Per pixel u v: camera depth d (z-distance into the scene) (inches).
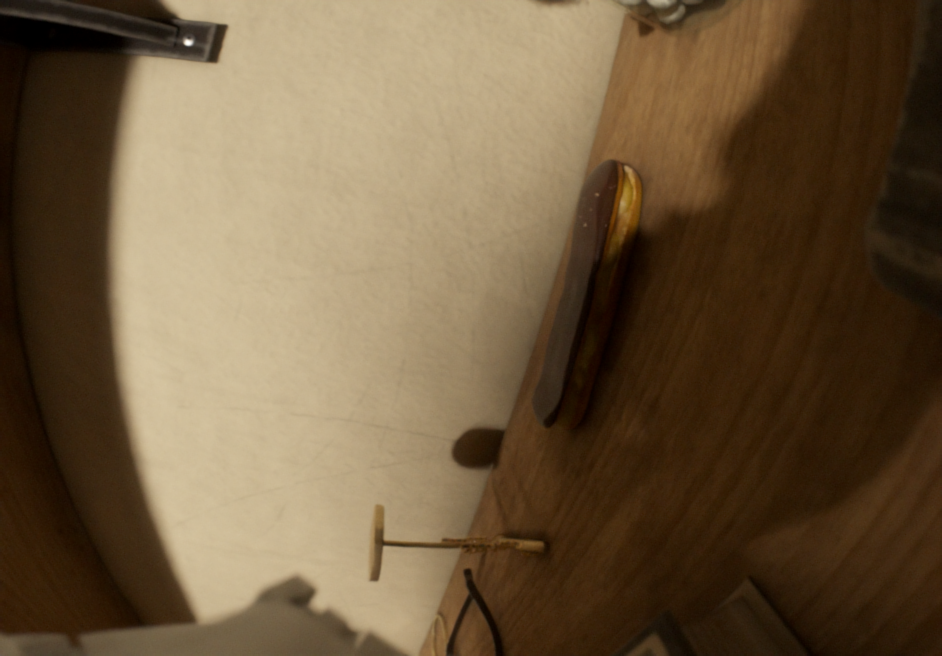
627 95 7.60
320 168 7.96
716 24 4.99
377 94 7.81
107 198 6.77
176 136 6.93
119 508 8.77
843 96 2.90
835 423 2.58
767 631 2.19
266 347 8.71
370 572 5.99
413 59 7.77
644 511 4.71
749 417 3.59
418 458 10.55
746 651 2.07
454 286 9.38
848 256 2.81
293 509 10.18
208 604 10.79
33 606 3.91
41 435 7.10
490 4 7.75
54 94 5.58
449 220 8.93
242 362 8.66
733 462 3.61
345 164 8.07
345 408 9.62
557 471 7.33
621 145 7.57
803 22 3.35
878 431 2.14
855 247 2.74
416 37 7.64
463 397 10.29
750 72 4.30
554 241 9.65
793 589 2.27
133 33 5.21
